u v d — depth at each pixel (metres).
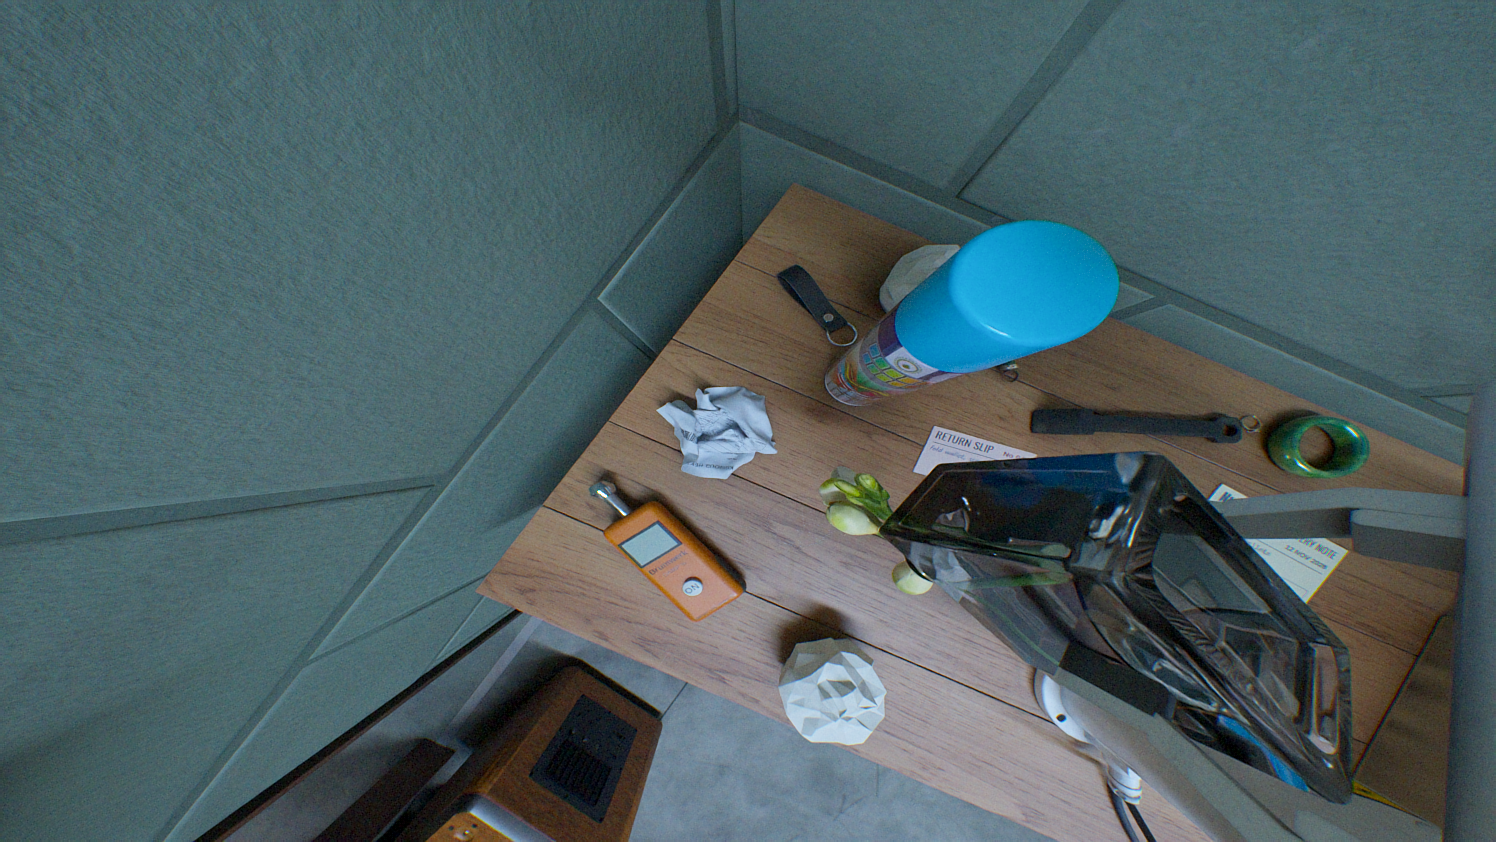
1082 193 0.230
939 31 0.183
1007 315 0.115
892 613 0.302
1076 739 0.299
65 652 0.134
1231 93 0.162
